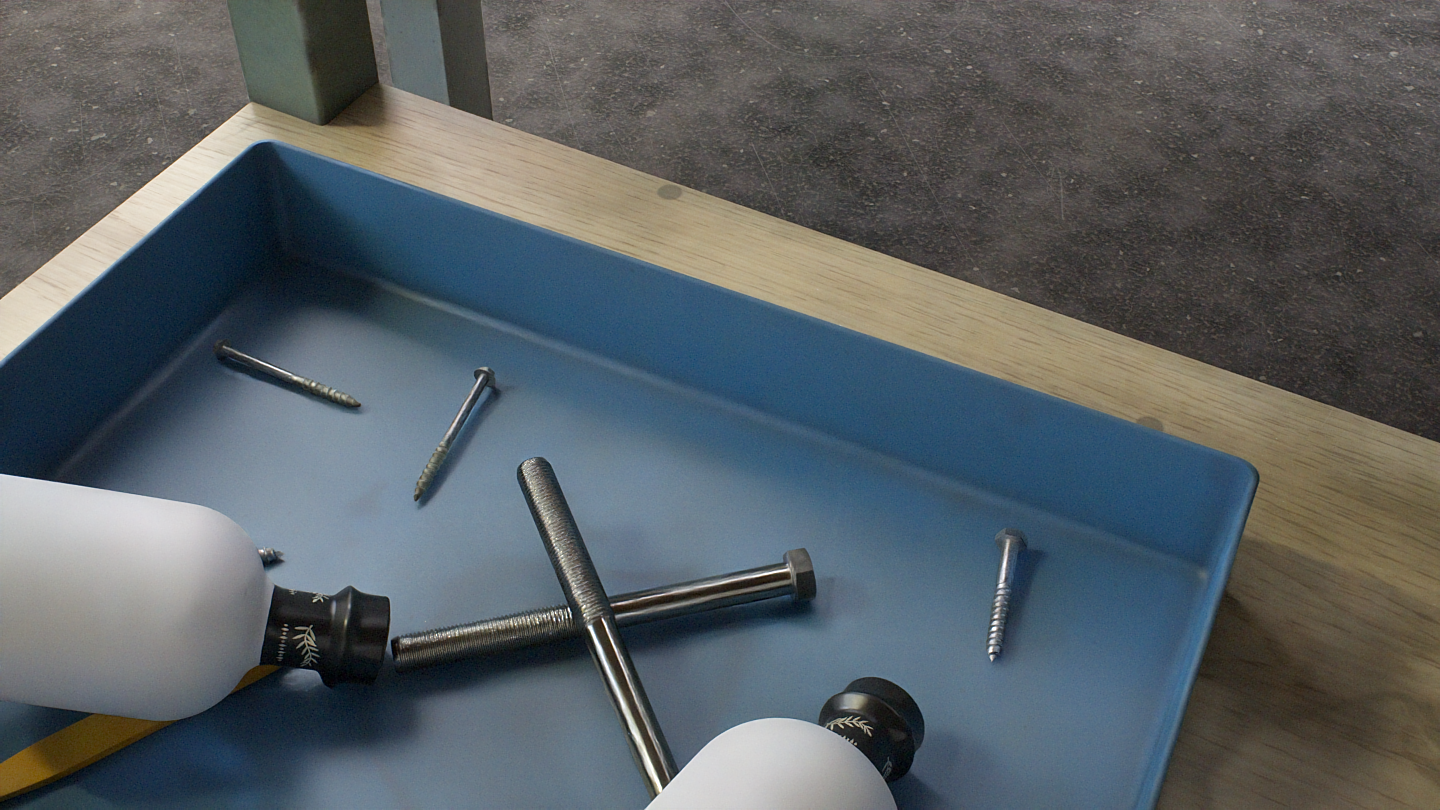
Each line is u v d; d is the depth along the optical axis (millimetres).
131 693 468
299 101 734
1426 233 1019
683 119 1086
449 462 590
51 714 510
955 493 585
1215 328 951
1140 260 994
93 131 1060
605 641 506
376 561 556
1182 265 991
